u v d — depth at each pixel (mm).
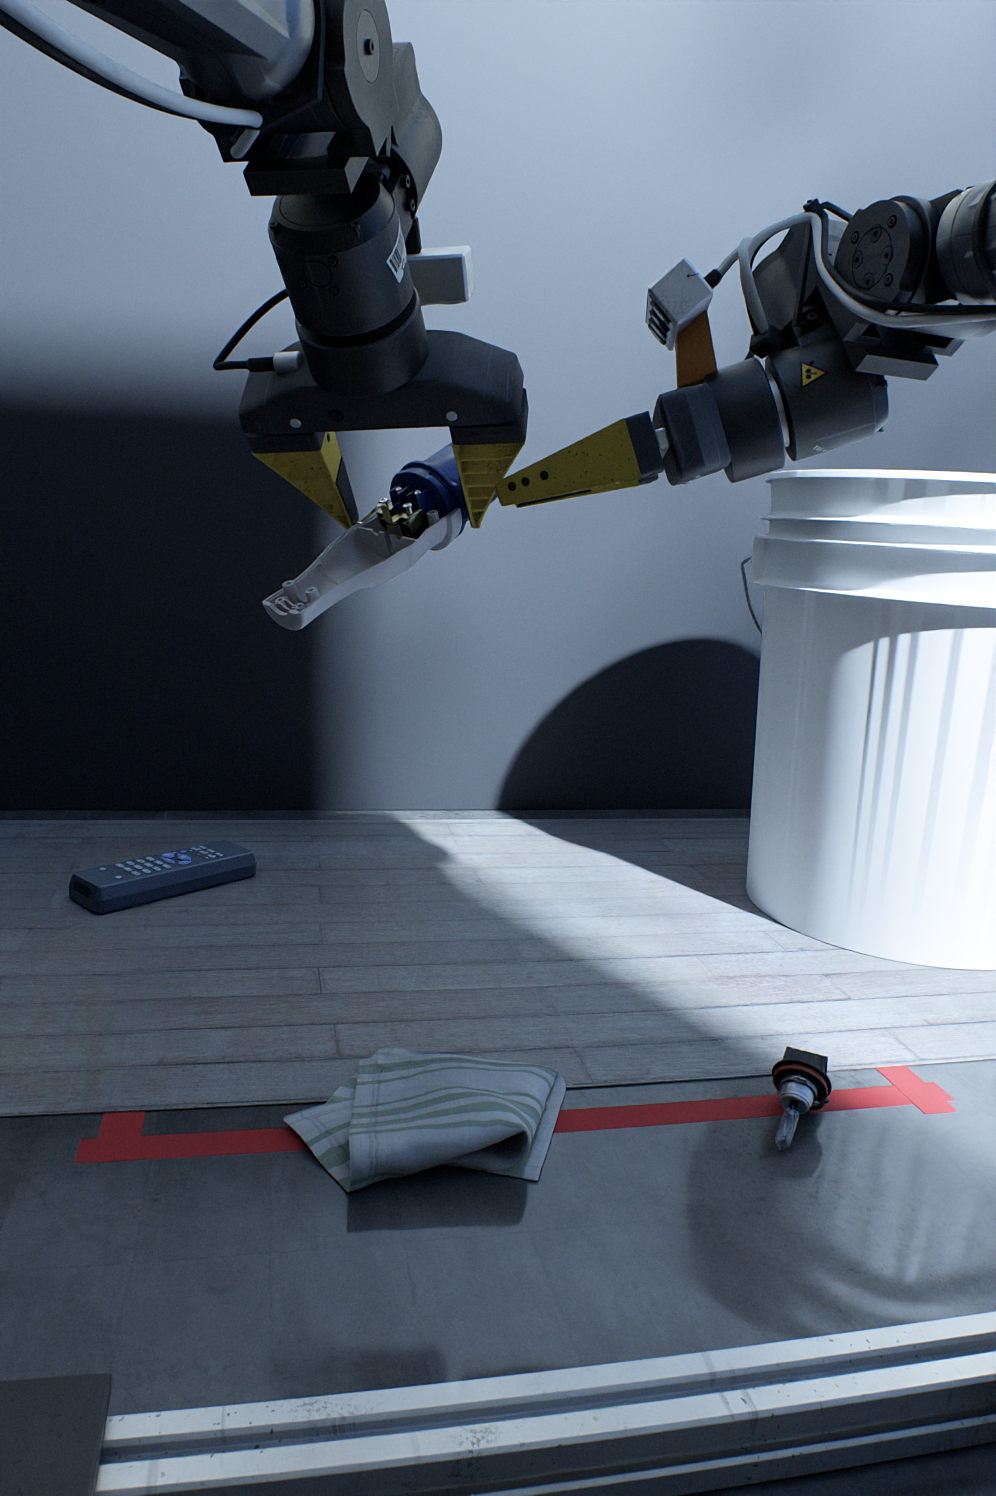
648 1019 674
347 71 393
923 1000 723
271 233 470
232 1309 408
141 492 1012
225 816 1069
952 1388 349
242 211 979
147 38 348
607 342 1073
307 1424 322
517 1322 410
